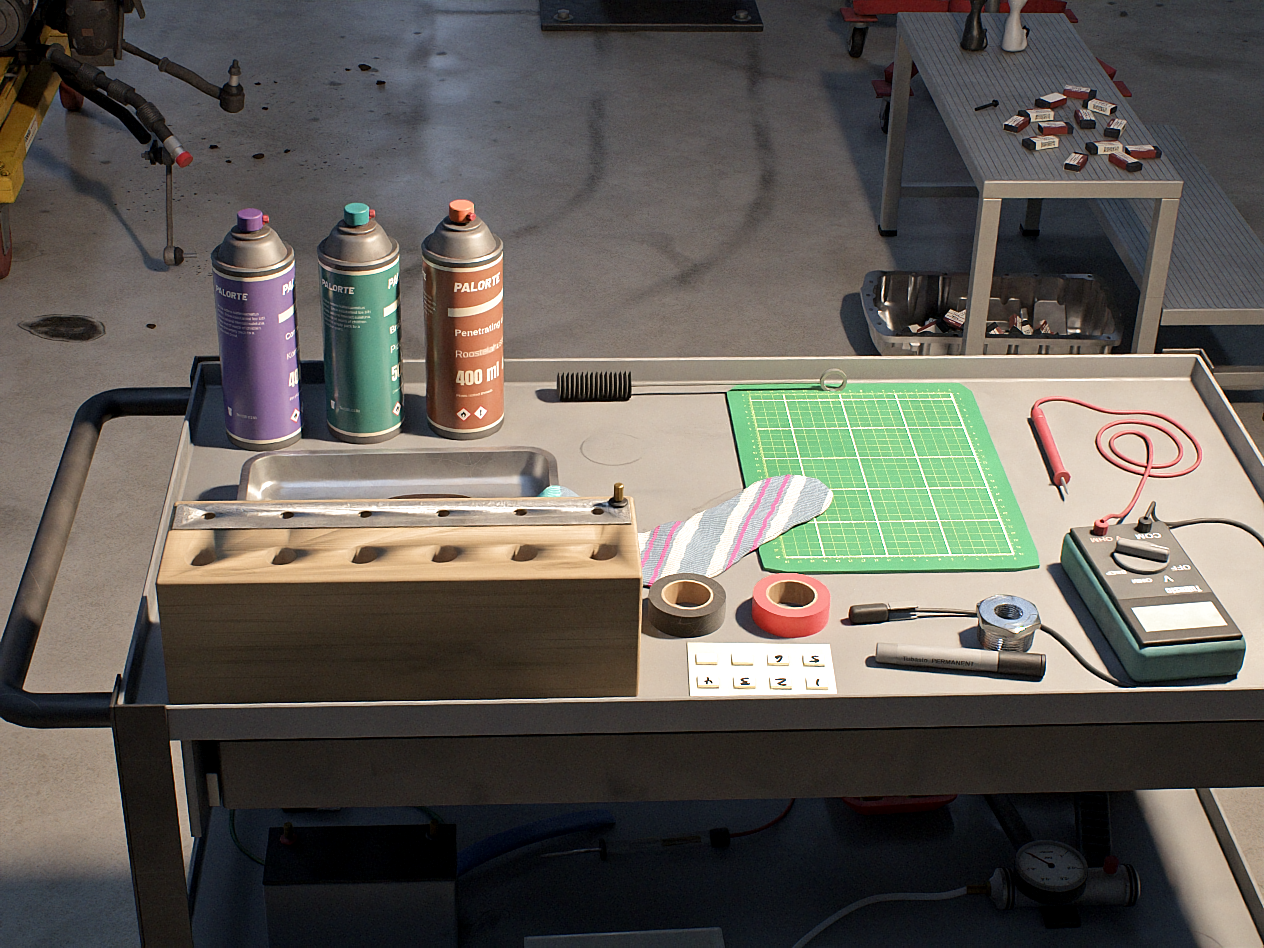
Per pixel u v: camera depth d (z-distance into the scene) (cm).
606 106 474.5
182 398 183.6
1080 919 177.6
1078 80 368.5
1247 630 158.8
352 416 177.8
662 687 151.0
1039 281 376.1
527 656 147.3
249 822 185.7
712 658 153.7
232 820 185.3
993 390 190.0
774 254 410.0
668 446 180.1
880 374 190.6
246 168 439.9
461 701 145.1
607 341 377.3
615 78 489.8
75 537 318.7
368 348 174.5
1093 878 176.4
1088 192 331.5
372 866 166.8
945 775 153.8
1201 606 154.8
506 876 180.6
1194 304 344.7
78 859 257.4
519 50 504.3
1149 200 380.9
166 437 344.8
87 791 268.4
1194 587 157.0
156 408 183.6
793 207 429.4
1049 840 176.9
